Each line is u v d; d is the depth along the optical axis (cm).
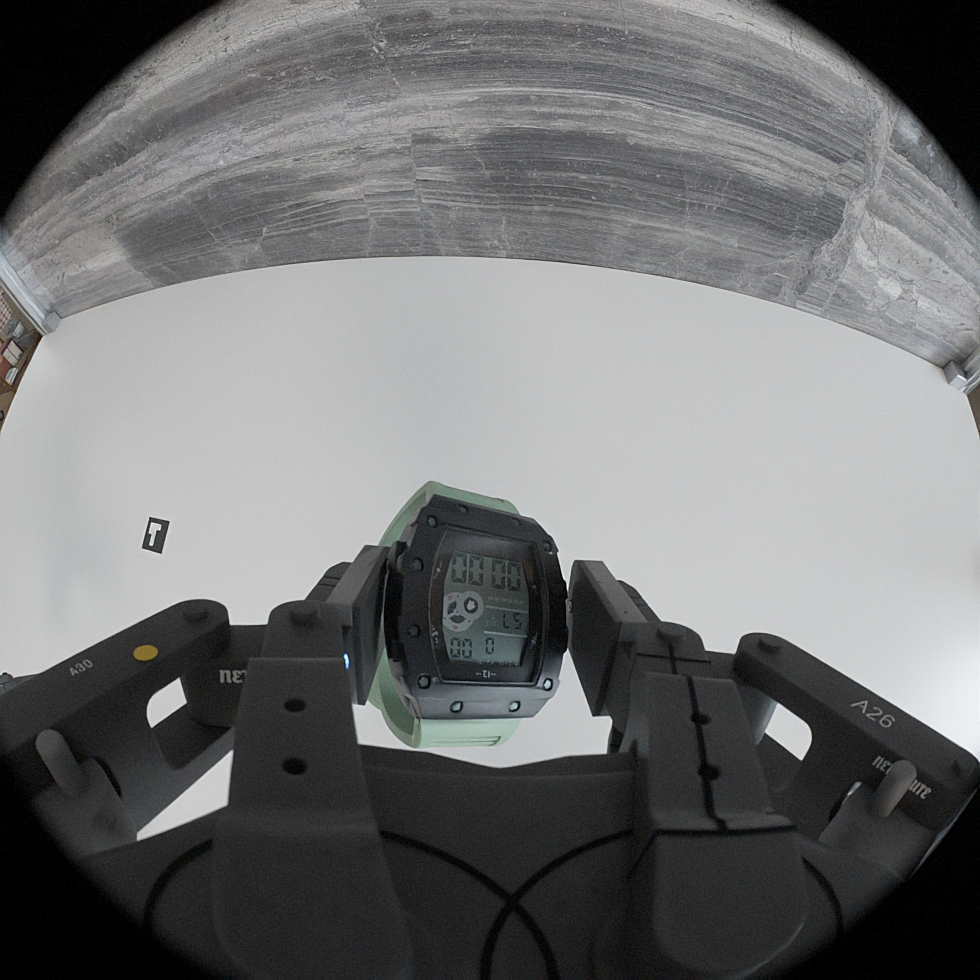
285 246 40.7
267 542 32.0
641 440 34.1
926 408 35.1
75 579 30.9
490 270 41.0
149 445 35.7
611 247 38.4
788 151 22.9
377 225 38.4
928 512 30.7
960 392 36.2
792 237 31.2
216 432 35.7
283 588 30.8
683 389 35.6
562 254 40.3
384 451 34.3
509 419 35.0
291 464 34.3
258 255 41.6
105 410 37.9
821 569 29.8
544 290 39.8
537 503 32.5
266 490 33.5
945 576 28.2
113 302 45.4
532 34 18.9
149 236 35.9
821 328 38.5
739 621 28.9
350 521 32.5
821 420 34.5
